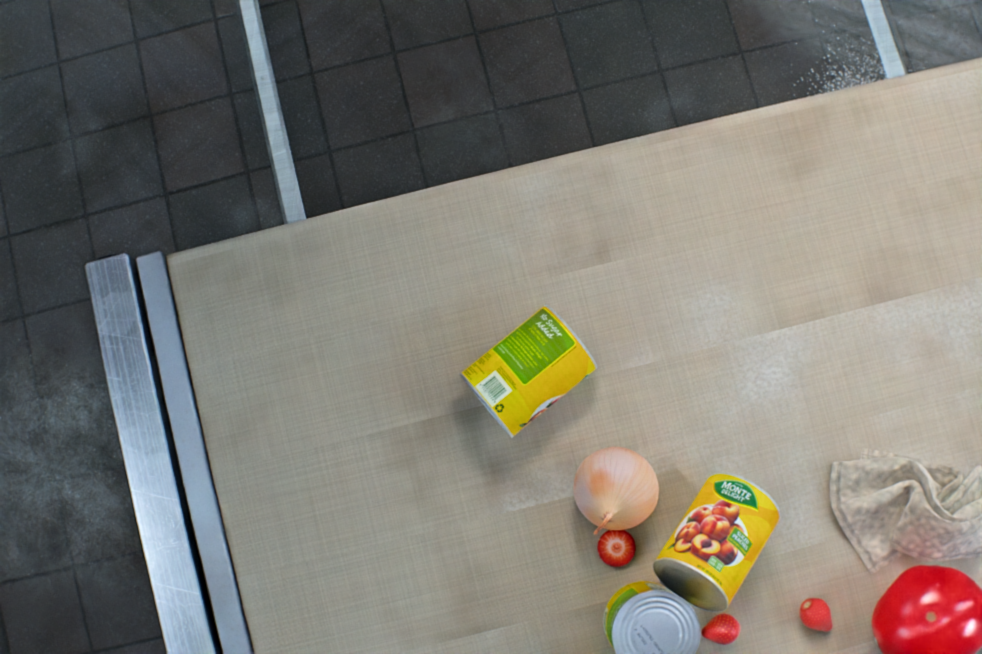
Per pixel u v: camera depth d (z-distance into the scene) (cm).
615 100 209.0
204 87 210.0
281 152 207.6
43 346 203.6
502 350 106.4
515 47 210.5
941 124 115.6
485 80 209.7
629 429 111.6
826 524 110.2
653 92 209.2
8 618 196.8
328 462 111.4
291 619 109.3
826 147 115.4
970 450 111.0
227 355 112.9
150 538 108.9
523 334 106.5
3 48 211.6
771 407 111.8
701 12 211.3
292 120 209.0
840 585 109.3
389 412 112.0
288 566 110.0
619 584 109.6
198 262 114.2
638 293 113.4
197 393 112.4
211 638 107.8
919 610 102.5
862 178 114.9
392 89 209.6
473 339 112.9
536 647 108.8
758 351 112.5
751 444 111.3
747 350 112.6
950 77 116.3
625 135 208.1
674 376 112.3
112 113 209.5
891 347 112.5
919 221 114.2
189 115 209.3
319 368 112.6
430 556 110.1
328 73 210.1
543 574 109.7
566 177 115.1
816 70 209.6
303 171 207.6
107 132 209.0
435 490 110.9
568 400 112.0
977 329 112.7
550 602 109.4
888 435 111.3
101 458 200.7
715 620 106.7
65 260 205.7
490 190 115.0
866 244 113.9
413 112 209.0
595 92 209.2
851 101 116.0
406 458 111.4
